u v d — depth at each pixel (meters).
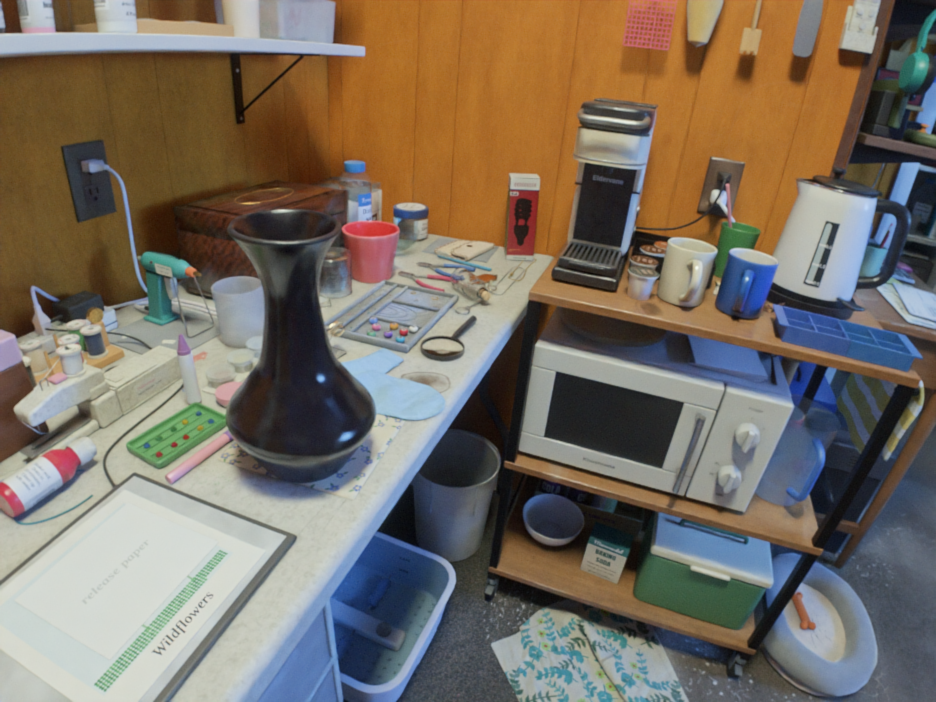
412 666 1.018
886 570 1.373
